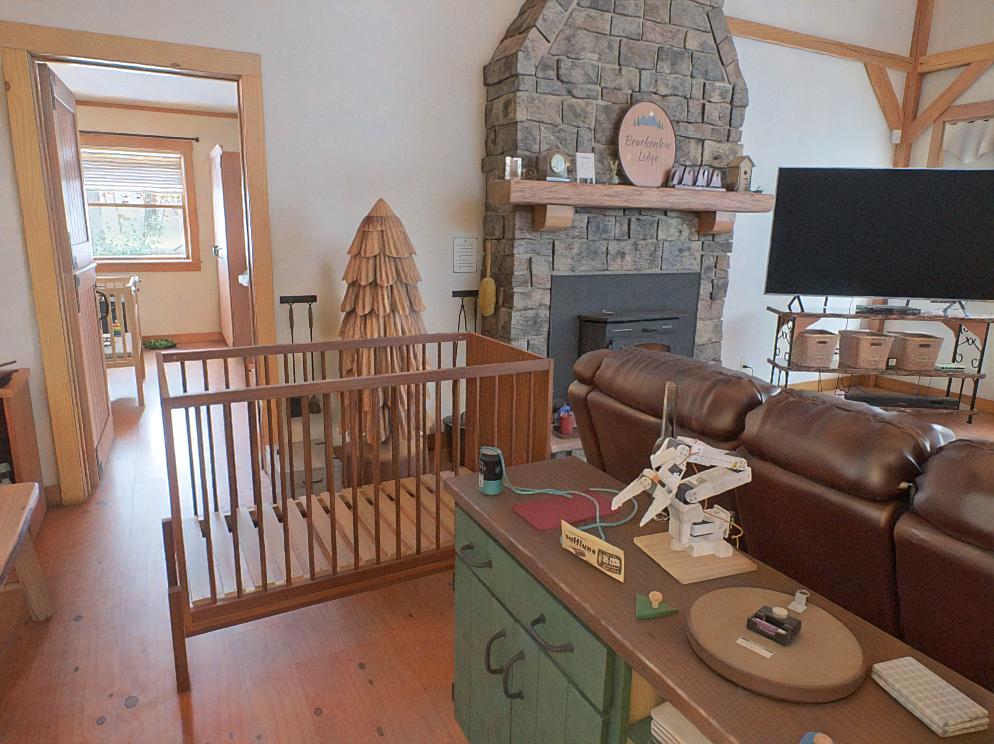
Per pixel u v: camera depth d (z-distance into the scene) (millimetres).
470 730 1636
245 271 5952
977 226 4642
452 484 1580
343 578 2064
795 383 5486
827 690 864
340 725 1809
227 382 2386
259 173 3229
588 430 2025
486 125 3711
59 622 2241
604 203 3533
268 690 1938
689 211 4066
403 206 3621
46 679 1965
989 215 4617
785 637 946
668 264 4090
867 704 873
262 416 3501
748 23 4420
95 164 6538
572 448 3392
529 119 3442
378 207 3190
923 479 1110
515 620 1368
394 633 2218
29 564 2175
